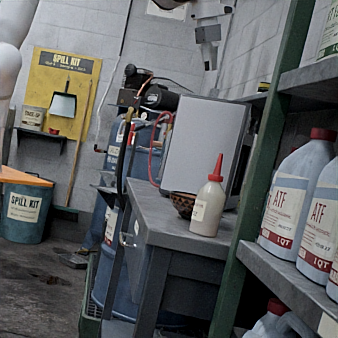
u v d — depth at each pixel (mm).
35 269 3680
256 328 918
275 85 934
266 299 1120
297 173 828
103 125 4654
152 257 1095
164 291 1139
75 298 3231
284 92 917
